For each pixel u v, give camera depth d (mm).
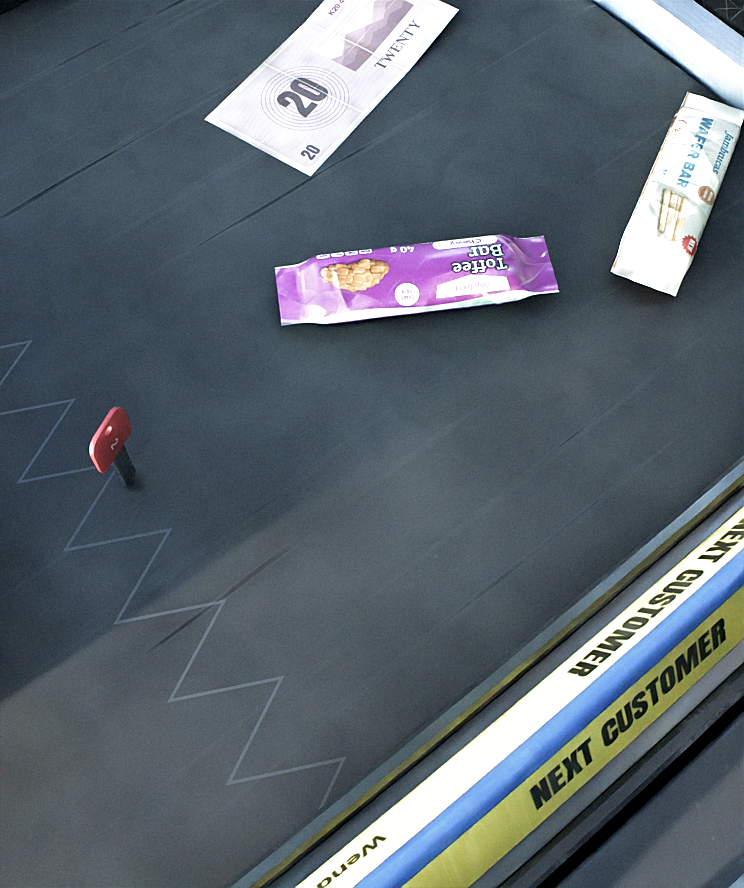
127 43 567
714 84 547
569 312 480
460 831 333
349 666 405
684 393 460
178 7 580
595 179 517
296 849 351
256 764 388
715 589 367
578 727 348
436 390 462
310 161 524
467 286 468
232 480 443
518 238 489
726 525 408
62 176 522
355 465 445
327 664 406
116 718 396
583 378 464
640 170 520
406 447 449
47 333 478
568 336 474
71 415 458
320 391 462
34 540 431
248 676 404
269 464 446
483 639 409
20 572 424
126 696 400
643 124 535
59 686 402
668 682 370
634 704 362
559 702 358
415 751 365
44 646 410
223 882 369
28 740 393
